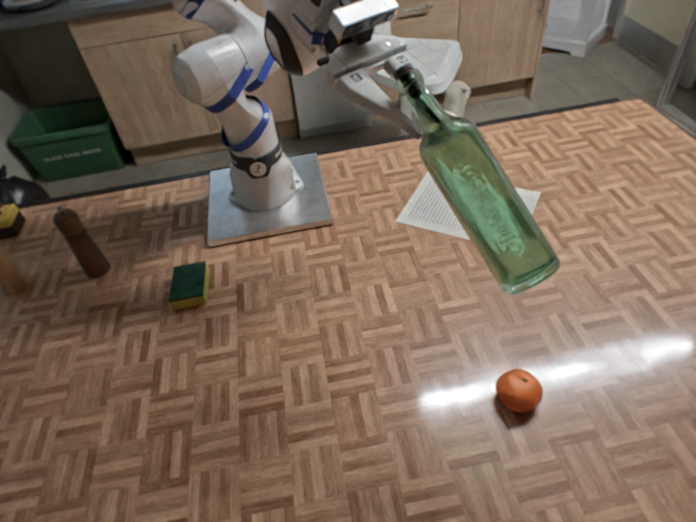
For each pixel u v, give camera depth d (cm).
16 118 289.9
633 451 71.4
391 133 294.9
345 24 58.6
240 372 87.6
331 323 93.6
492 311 91.9
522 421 76.2
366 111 285.9
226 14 93.6
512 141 131.8
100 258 107.2
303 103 275.5
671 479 68.2
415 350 87.4
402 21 260.3
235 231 113.0
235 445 77.9
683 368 79.9
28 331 99.5
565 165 122.0
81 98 313.5
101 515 72.1
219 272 106.5
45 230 123.4
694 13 219.6
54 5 234.8
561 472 70.3
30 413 85.7
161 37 244.2
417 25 263.1
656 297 90.6
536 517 66.4
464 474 71.4
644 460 70.3
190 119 275.8
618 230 104.0
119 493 74.2
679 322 86.3
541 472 70.5
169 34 244.2
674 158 119.9
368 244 108.3
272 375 86.5
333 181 126.5
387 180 124.6
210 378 87.3
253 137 105.3
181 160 295.8
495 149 129.9
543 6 264.0
